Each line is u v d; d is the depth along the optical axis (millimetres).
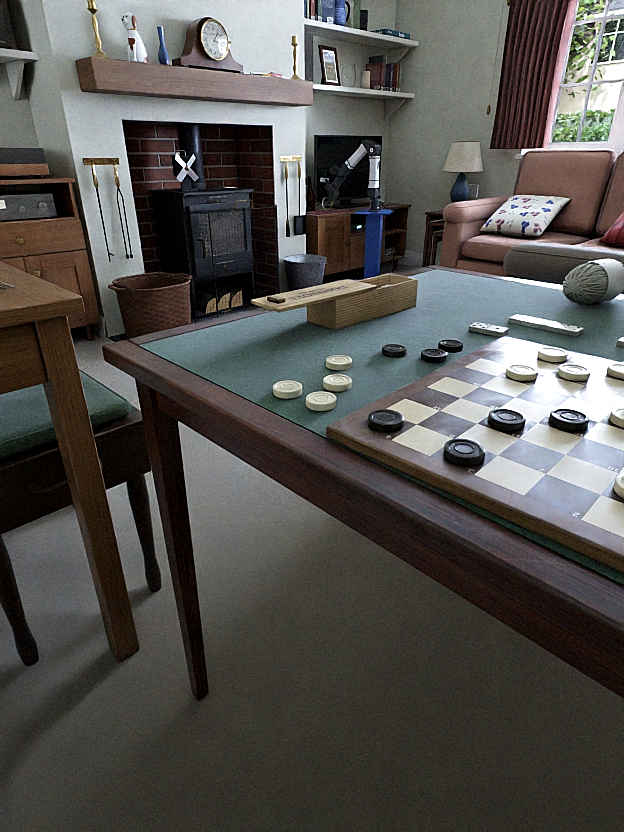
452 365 587
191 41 2587
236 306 3037
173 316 2650
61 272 2588
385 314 806
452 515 366
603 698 996
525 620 371
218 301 3263
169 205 2961
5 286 805
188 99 2739
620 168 2998
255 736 931
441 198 4267
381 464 425
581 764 892
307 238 3734
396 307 818
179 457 760
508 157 3798
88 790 858
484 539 343
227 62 2721
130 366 639
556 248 1754
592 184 3103
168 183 3221
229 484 1624
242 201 2834
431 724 950
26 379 767
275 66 3052
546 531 342
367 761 894
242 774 876
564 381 546
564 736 933
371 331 736
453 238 3250
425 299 891
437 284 989
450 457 404
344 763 891
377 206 3637
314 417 500
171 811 830
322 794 849
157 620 1158
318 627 1139
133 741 926
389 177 4554
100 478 894
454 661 1064
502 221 3195
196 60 2608
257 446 487
